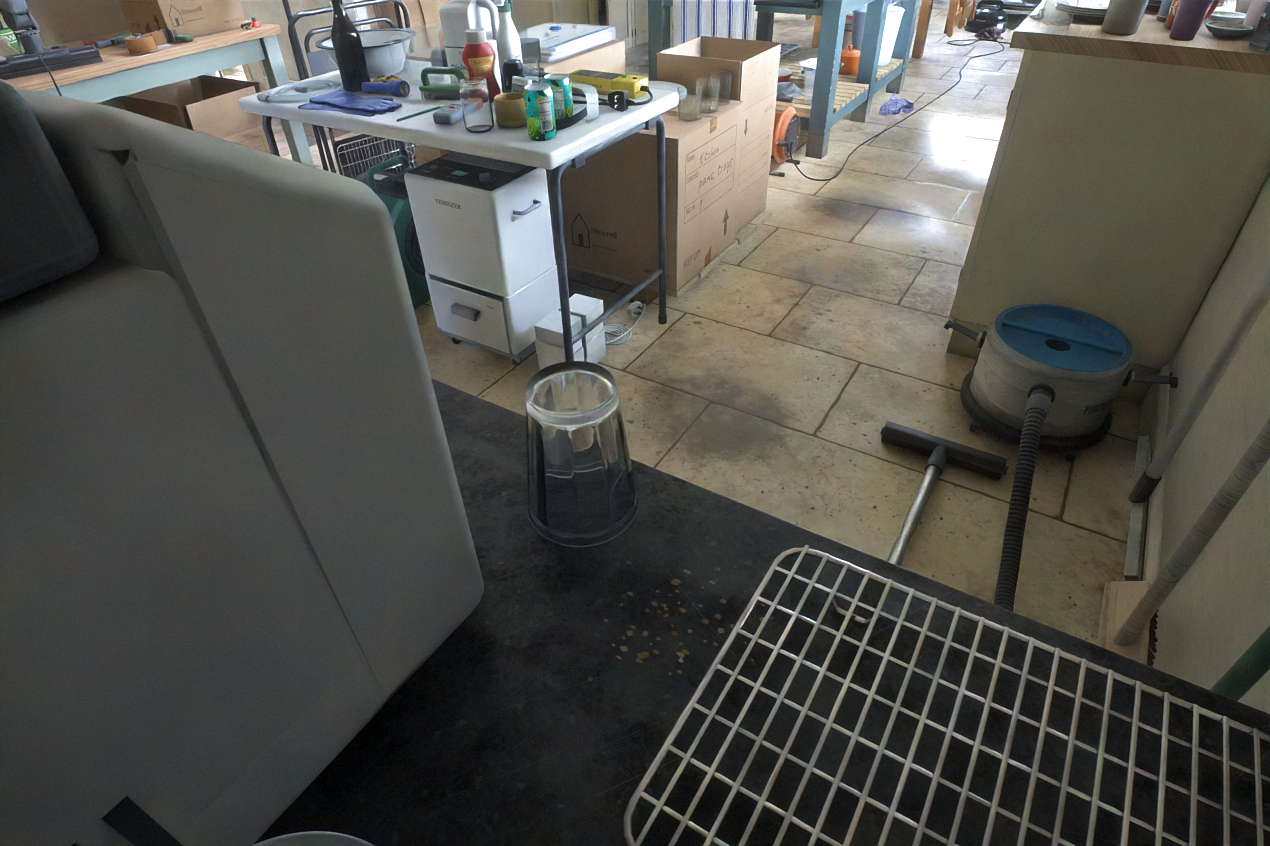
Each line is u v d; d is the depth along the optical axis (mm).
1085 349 1742
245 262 211
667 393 2083
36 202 162
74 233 171
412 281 2409
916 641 383
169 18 2635
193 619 235
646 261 2367
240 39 2764
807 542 441
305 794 329
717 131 2250
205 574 234
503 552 443
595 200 2342
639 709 358
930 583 413
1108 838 302
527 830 315
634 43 5357
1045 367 1654
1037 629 386
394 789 330
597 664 379
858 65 3920
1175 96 1557
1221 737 334
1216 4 1612
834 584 415
